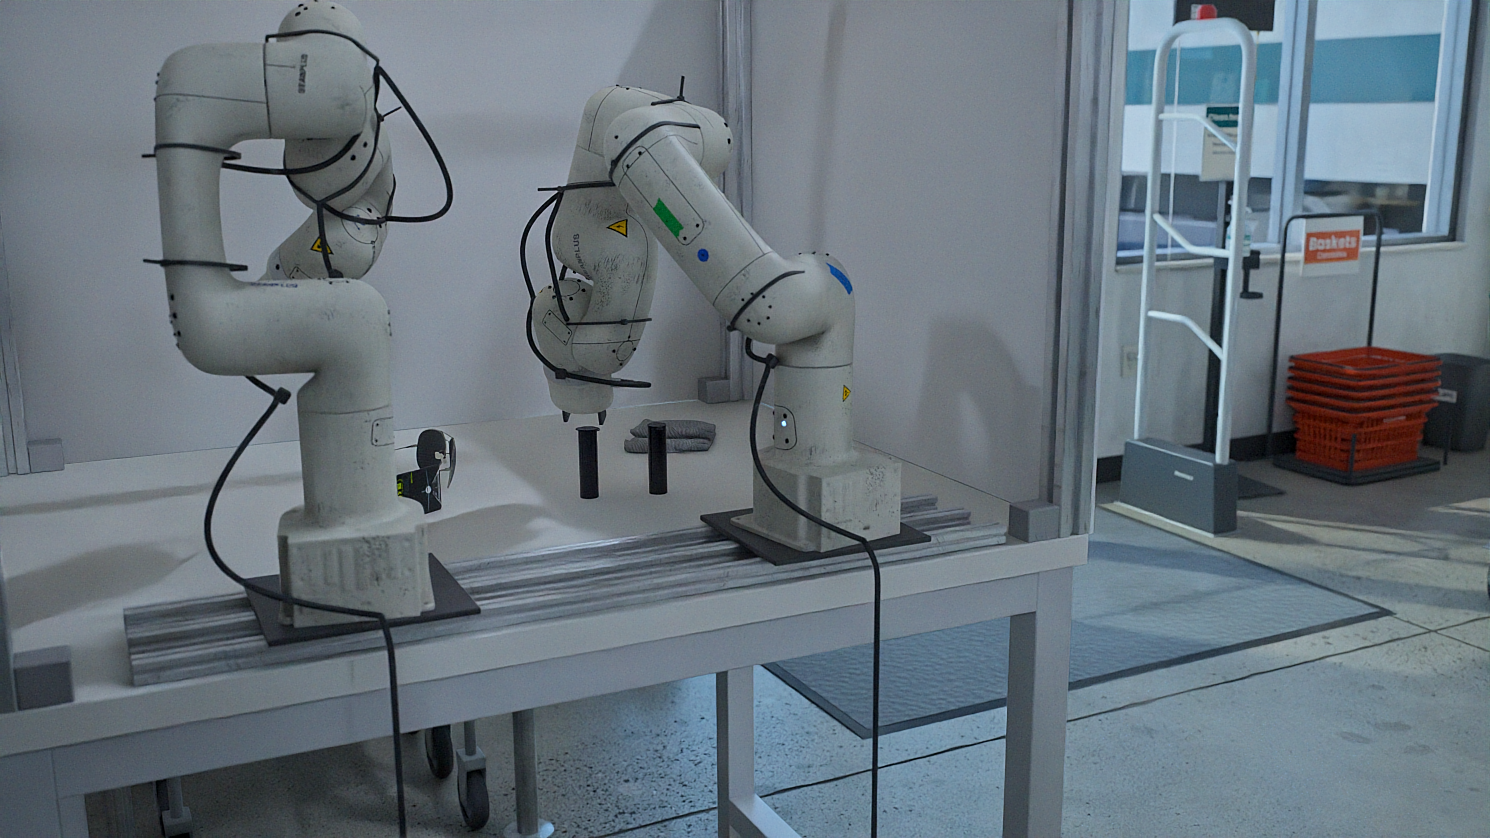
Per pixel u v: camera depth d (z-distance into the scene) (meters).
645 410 2.166
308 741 1.194
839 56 1.893
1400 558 4.293
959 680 3.379
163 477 1.782
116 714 1.112
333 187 1.321
